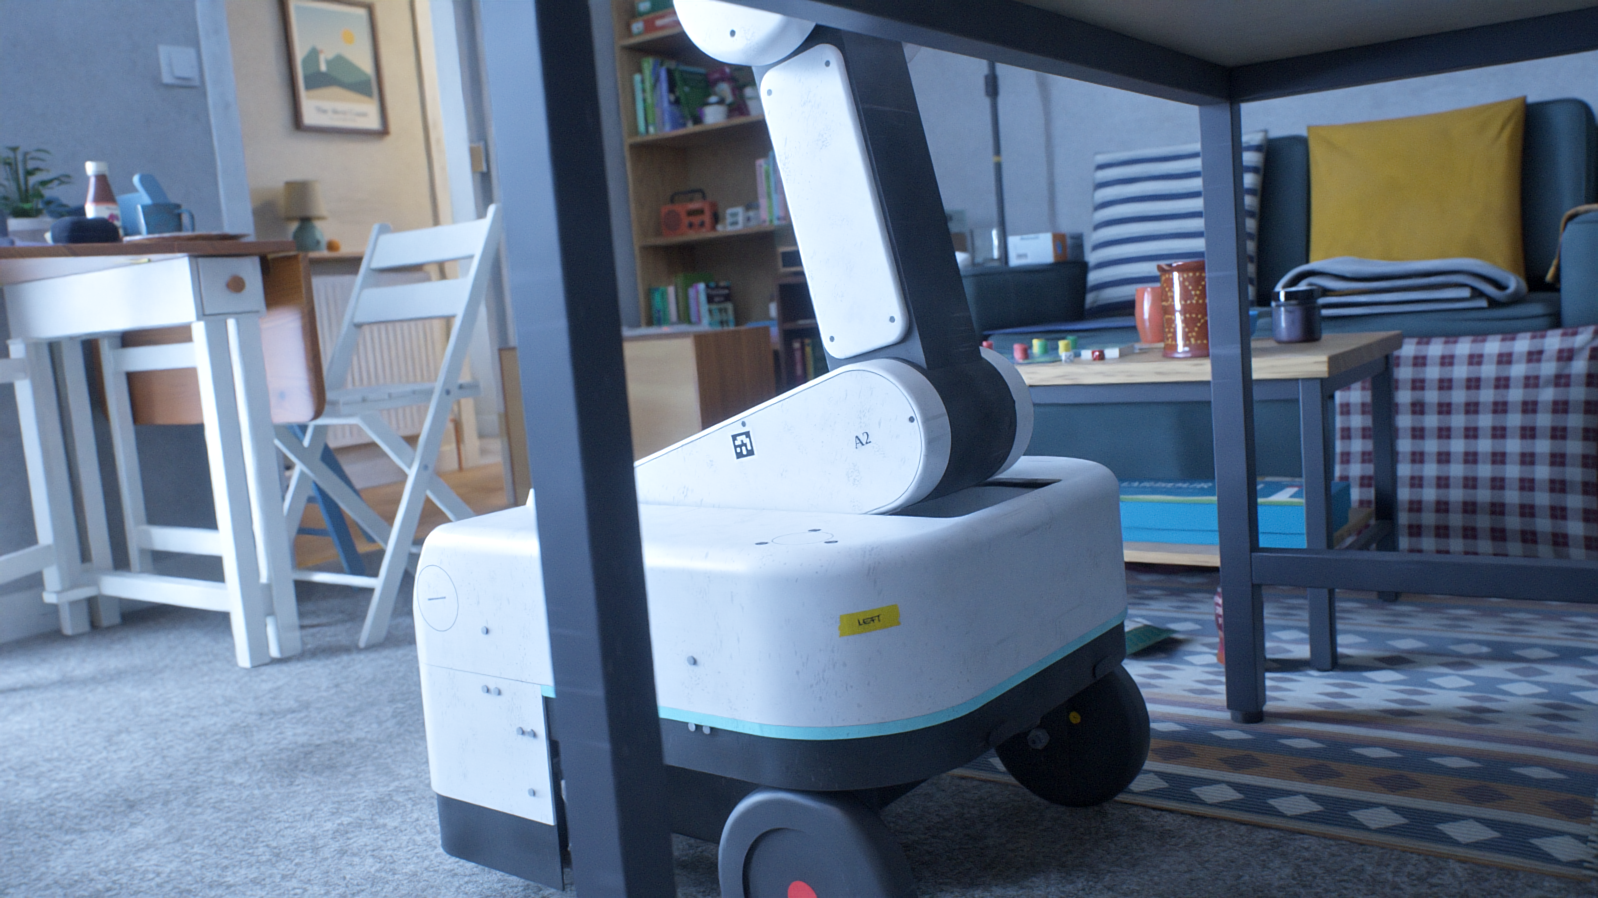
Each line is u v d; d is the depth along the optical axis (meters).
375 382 4.724
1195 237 2.997
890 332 1.135
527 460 3.265
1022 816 1.391
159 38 2.941
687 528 1.129
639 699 0.668
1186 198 3.033
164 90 2.950
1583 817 1.273
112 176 2.856
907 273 1.134
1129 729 1.337
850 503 1.138
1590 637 1.824
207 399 2.251
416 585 1.275
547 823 1.201
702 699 1.053
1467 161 2.690
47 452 2.589
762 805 1.049
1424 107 3.044
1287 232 3.011
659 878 0.680
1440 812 1.305
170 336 2.606
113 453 2.859
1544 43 1.321
